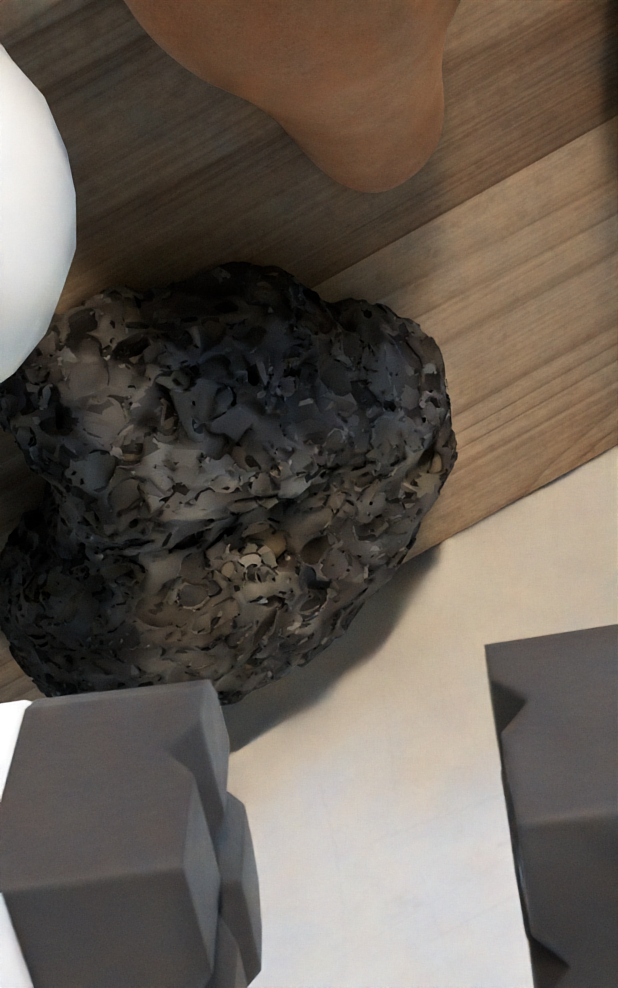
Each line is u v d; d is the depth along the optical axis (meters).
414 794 0.467
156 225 0.360
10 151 0.187
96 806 0.073
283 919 0.461
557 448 0.488
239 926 0.084
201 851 0.074
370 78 0.274
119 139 0.338
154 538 0.370
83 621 0.389
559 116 0.383
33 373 0.348
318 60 0.262
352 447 0.371
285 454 0.358
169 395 0.349
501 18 0.354
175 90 0.334
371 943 0.449
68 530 0.379
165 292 0.359
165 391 0.348
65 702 0.082
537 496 0.505
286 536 0.391
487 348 0.439
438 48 0.295
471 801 0.460
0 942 0.069
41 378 0.347
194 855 0.072
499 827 0.454
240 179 0.359
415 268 0.404
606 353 0.461
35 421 0.345
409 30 0.263
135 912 0.070
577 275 0.430
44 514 0.391
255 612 0.398
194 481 0.352
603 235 0.422
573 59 0.371
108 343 0.351
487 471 0.483
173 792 0.073
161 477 0.349
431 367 0.386
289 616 0.404
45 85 0.321
